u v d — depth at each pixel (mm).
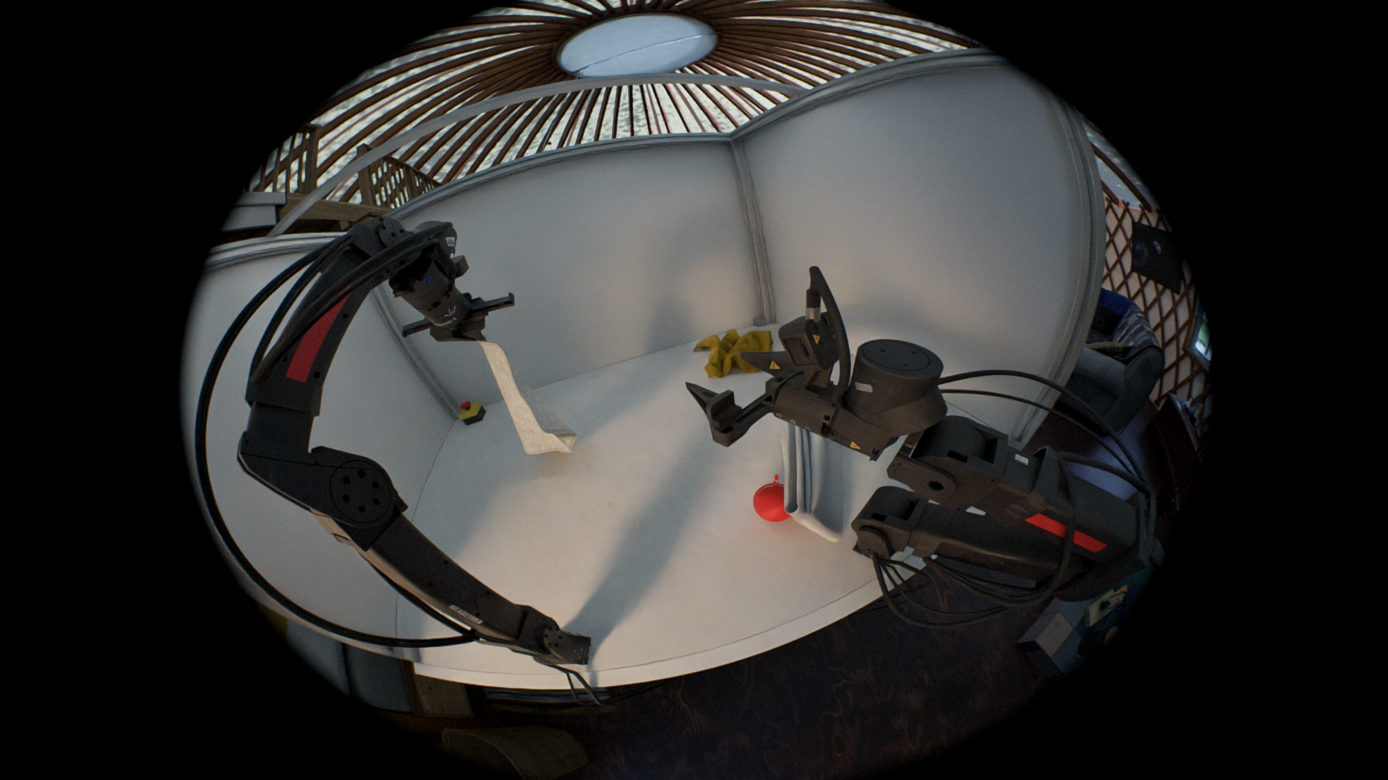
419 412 682
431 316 251
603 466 566
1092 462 87
